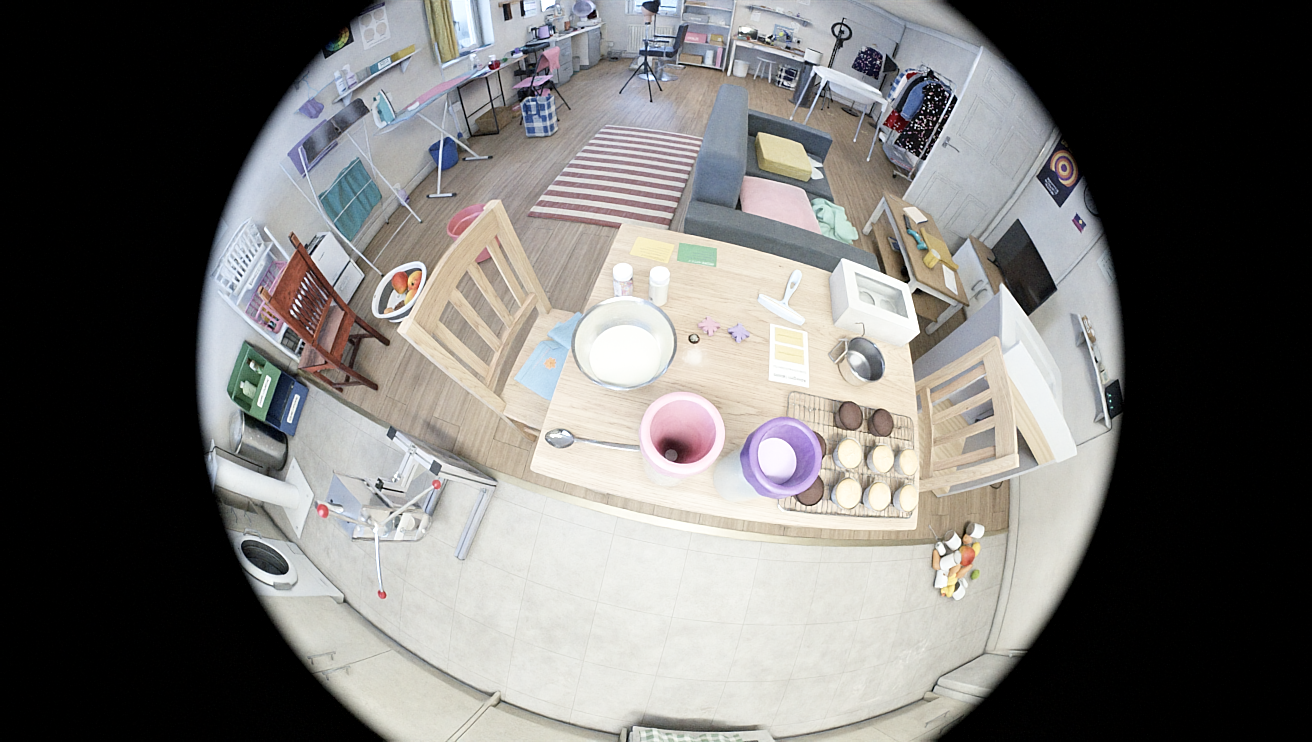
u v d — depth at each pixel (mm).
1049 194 882
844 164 2656
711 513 588
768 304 782
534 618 1023
